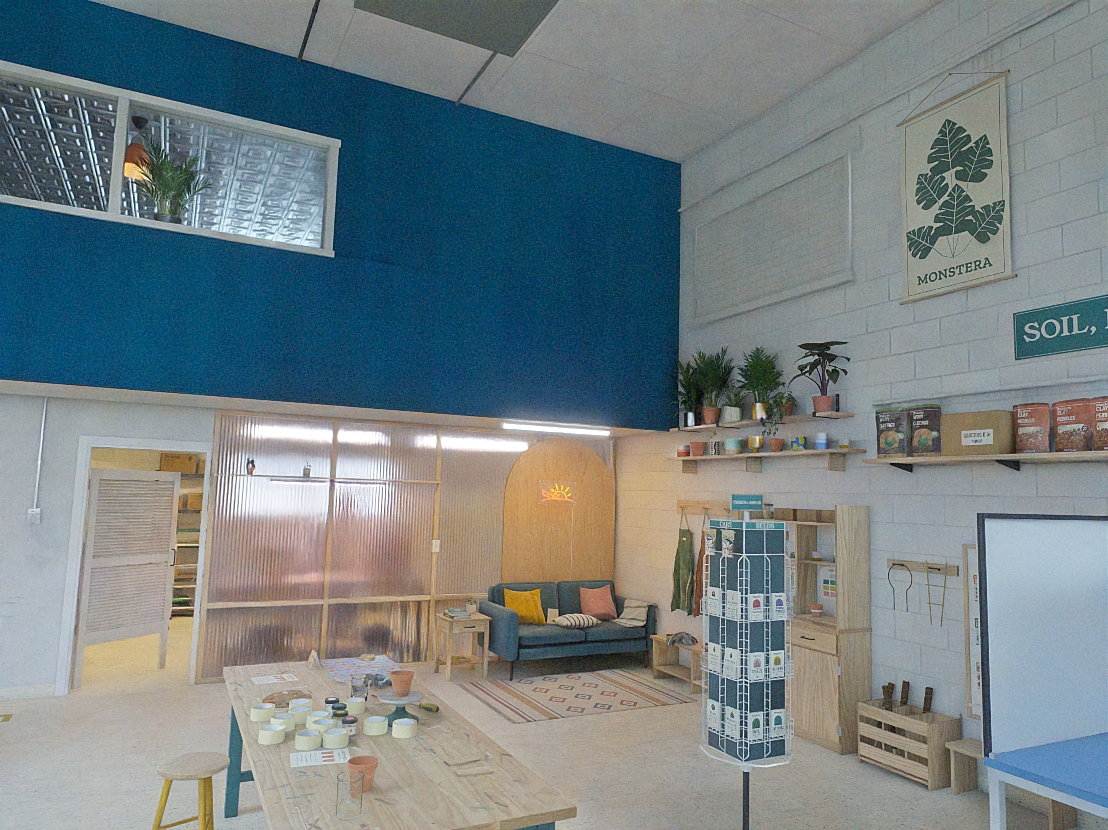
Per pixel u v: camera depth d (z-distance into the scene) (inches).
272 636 283.49
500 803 95.51
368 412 269.73
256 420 315.75
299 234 361.20
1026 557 114.23
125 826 151.93
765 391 254.10
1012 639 111.22
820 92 249.37
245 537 424.18
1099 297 168.44
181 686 258.21
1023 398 182.37
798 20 220.58
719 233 290.54
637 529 326.69
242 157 277.58
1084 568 120.52
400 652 321.93
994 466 187.54
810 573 234.15
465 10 128.89
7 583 239.16
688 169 312.61
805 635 220.53
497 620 285.67
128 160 243.13
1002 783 104.96
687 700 258.24
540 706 245.86
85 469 251.05
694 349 300.00
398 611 431.42
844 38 228.45
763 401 254.55
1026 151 186.17
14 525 241.19
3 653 237.27
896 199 219.41
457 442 397.80
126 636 265.91
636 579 324.55
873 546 217.69
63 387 222.73
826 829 159.96
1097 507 166.14
